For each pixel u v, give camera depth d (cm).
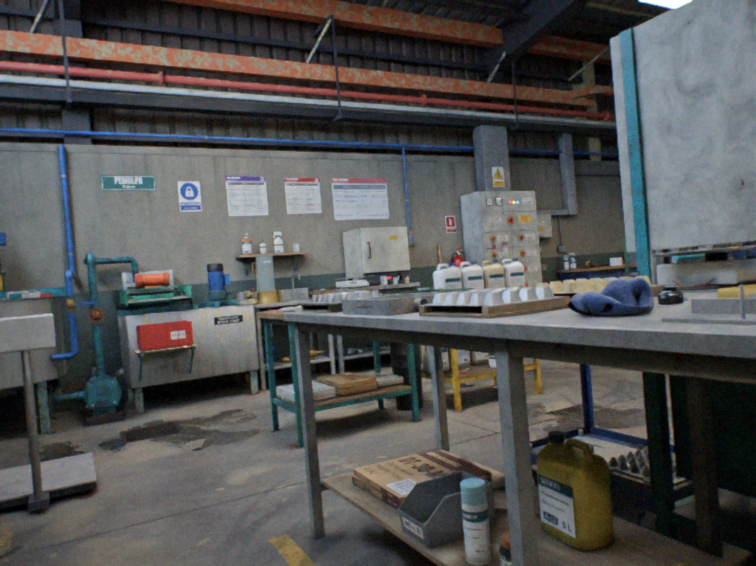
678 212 160.0
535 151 790.8
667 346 81.4
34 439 272.1
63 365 463.3
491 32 744.9
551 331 100.7
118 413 461.8
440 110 707.2
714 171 150.4
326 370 638.6
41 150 520.2
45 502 271.5
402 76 683.2
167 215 569.5
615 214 869.2
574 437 269.0
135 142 583.8
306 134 667.3
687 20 153.6
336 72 630.4
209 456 343.3
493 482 204.7
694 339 77.8
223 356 517.7
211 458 338.9
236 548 218.6
